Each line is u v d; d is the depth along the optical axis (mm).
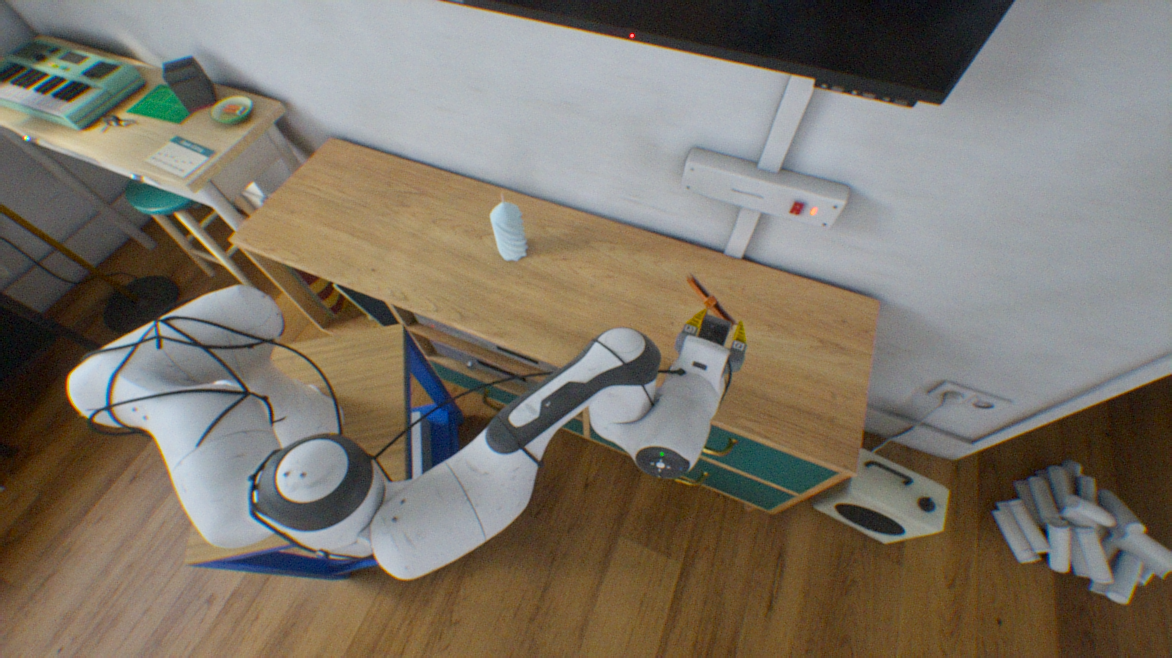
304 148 1520
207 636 1293
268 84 1326
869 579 1327
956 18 575
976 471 1467
